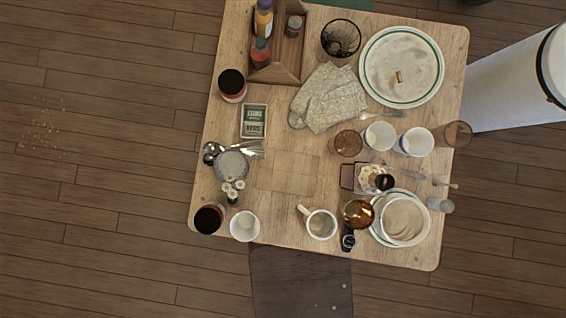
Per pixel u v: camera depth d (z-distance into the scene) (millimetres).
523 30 1744
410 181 978
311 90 953
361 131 989
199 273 1718
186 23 1785
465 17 1754
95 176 1755
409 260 967
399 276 1695
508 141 1720
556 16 1744
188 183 1742
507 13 1750
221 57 1009
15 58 1796
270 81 963
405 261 967
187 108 1762
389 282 1695
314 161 983
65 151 1765
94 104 1774
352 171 857
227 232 982
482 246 1693
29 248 1743
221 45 1011
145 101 1769
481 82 1364
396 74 984
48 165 1763
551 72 1047
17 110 1781
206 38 1779
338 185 982
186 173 1745
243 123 992
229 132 997
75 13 1801
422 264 965
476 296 1682
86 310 1722
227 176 788
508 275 1684
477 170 1713
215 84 1005
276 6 954
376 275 1698
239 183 790
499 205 1702
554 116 1153
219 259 1719
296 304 1250
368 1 1302
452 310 1681
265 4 802
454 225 1702
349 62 1000
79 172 1757
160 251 1727
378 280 1696
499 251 1690
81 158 1761
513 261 1686
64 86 1782
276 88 1001
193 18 1786
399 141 906
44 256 1739
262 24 878
